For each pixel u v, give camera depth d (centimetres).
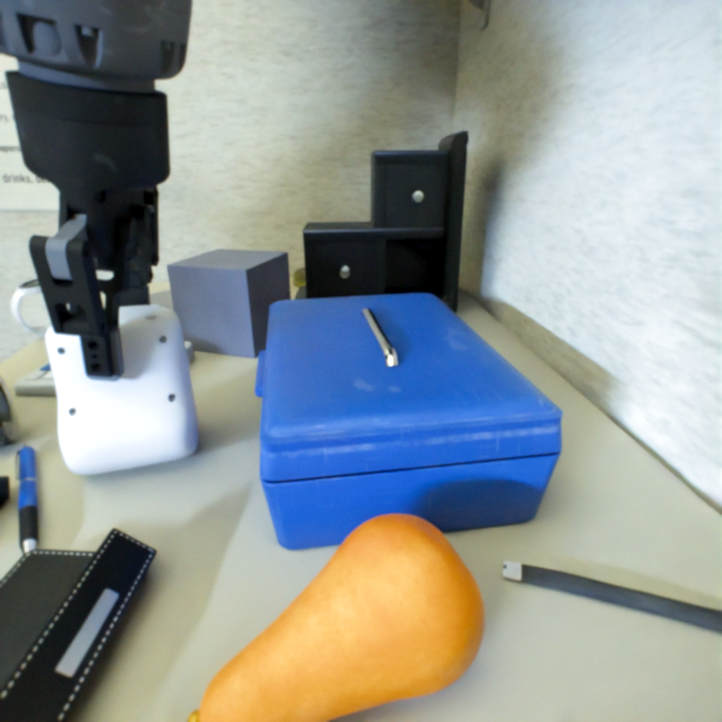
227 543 27.6
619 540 27.4
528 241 56.4
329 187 84.9
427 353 32.2
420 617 17.0
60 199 24.7
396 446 24.5
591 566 25.7
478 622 18.0
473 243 75.8
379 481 25.1
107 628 21.1
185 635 22.3
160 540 27.9
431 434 24.6
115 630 22.6
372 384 28.0
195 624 22.8
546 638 21.9
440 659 17.0
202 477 33.4
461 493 26.5
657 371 35.9
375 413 24.9
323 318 39.5
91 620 20.9
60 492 32.1
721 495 30.7
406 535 19.0
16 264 85.1
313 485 24.6
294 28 75.2
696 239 31.7
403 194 62.3
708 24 30.2
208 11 73.3
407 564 17.8
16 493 32.0
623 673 20.5
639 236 37.2
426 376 28.9
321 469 24.3
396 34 76.7
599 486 31.8
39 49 20.8
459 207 61.1
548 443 25.8
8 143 77.5
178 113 78.3
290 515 25.4
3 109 75.7
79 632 20.2
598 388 43.7
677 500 30.5
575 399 43.1
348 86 79.0
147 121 24.7
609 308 41.4
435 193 62.3
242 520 29.4
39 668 18.6
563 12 46.5
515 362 51.0
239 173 82.6
